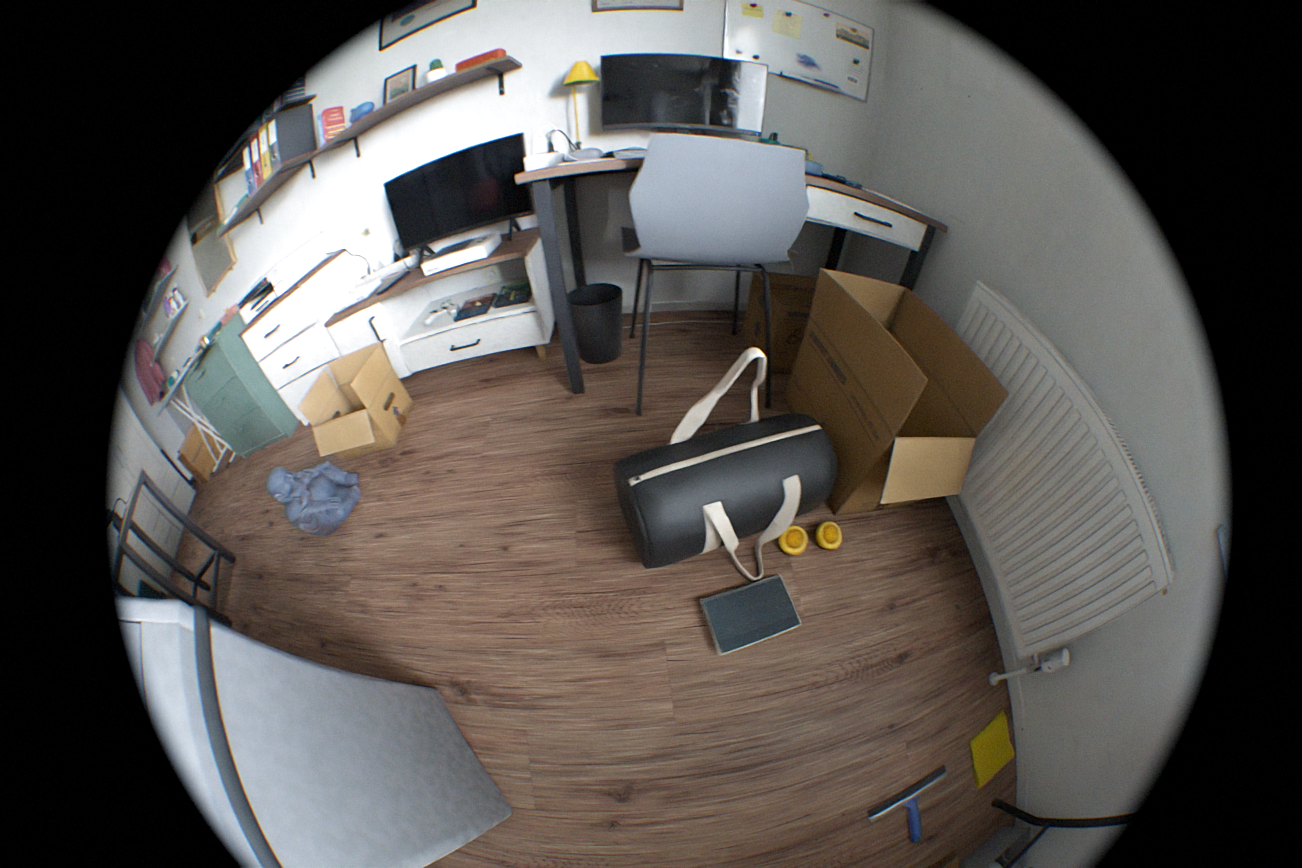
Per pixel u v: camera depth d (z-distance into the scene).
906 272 0.784
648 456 0.688
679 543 0.668
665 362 1.225
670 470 0.656
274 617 0.615
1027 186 0.238
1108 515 0.277
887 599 0.763
